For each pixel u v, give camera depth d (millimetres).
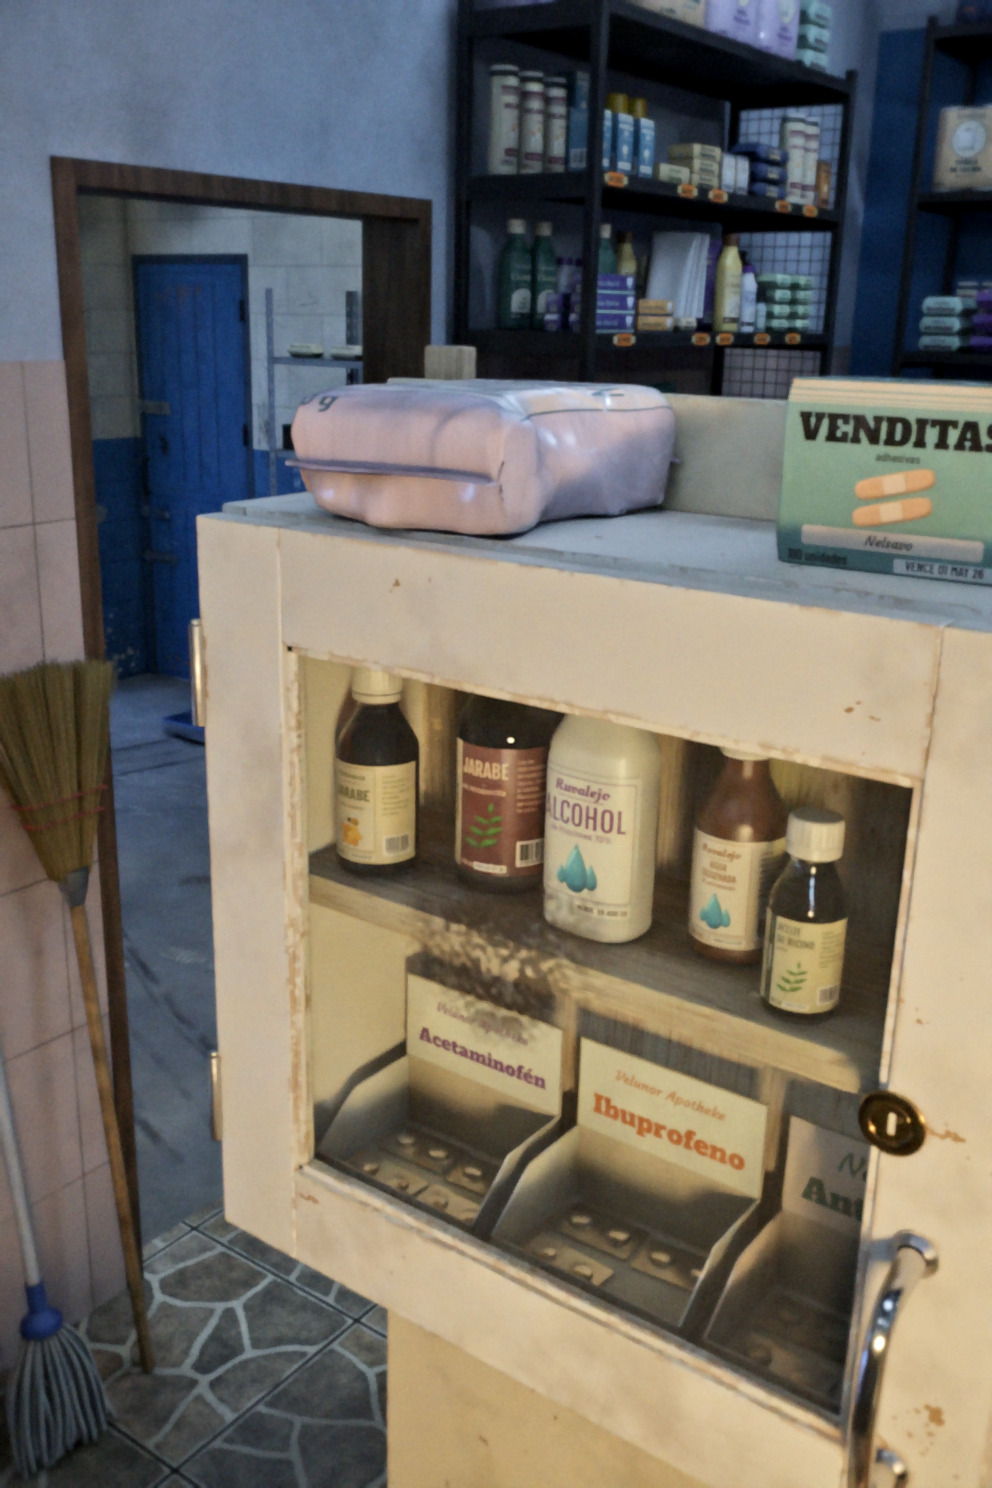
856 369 4655
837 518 584
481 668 638
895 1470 597
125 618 7016
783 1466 639
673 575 590
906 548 572
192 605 6899
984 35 3976
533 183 2729
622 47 3067
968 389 545
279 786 737
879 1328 545
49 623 2267
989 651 498
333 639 690
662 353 3667
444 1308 754
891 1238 577
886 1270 582
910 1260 562
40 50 2063
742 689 561
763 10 3124
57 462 2220
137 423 6829
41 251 2128
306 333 6052
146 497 6907
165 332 6574
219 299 6319
